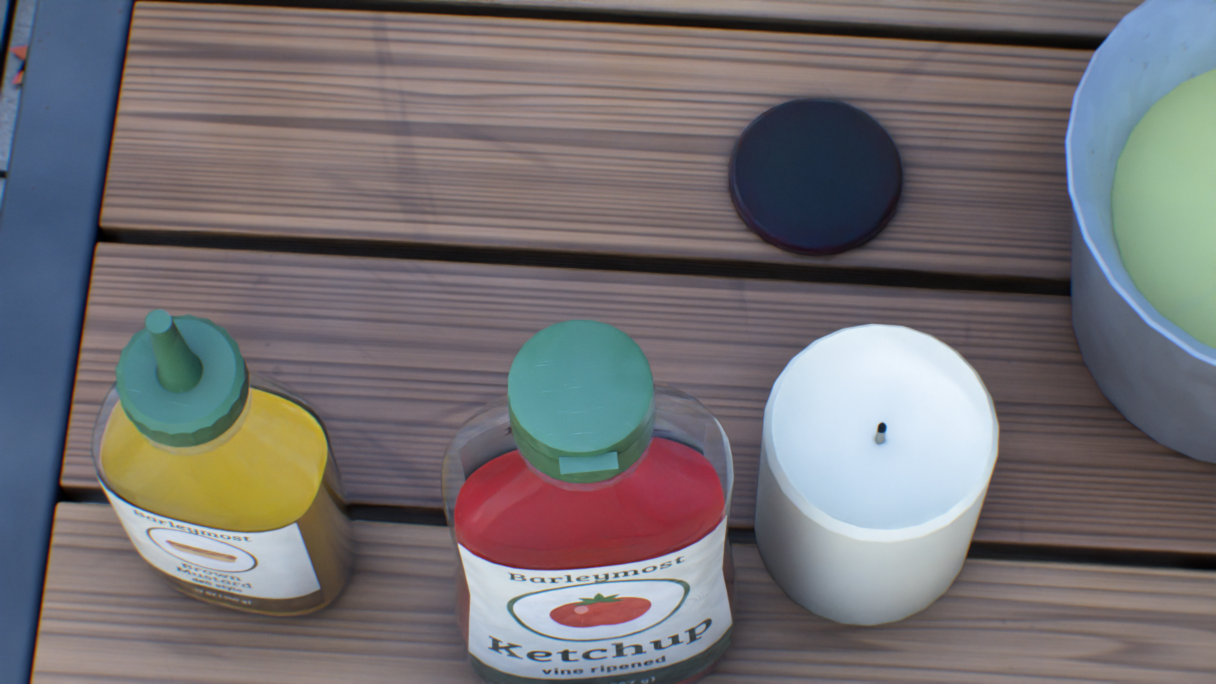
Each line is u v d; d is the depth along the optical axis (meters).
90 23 0.970
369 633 0.883
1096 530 0.892
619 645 0.813
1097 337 0.873
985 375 0.913
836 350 0.829
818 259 0.930
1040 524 0.893
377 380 0.916
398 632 0.883
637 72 0.958
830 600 0.864
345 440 0.908
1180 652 0.875
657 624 0.803
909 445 0.825
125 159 0.949
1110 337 0.855
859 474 0.821
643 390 0.692
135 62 0.963
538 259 0.940
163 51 0.965
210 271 0.933
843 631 0.880
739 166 0.938
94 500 0.915
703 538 0.751
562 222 0.937
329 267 0.932
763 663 0.877
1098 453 0.902
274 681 0.877
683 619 0.806
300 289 0.929
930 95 0.953
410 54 0.962
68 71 0.962
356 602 0.887
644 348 0.919
